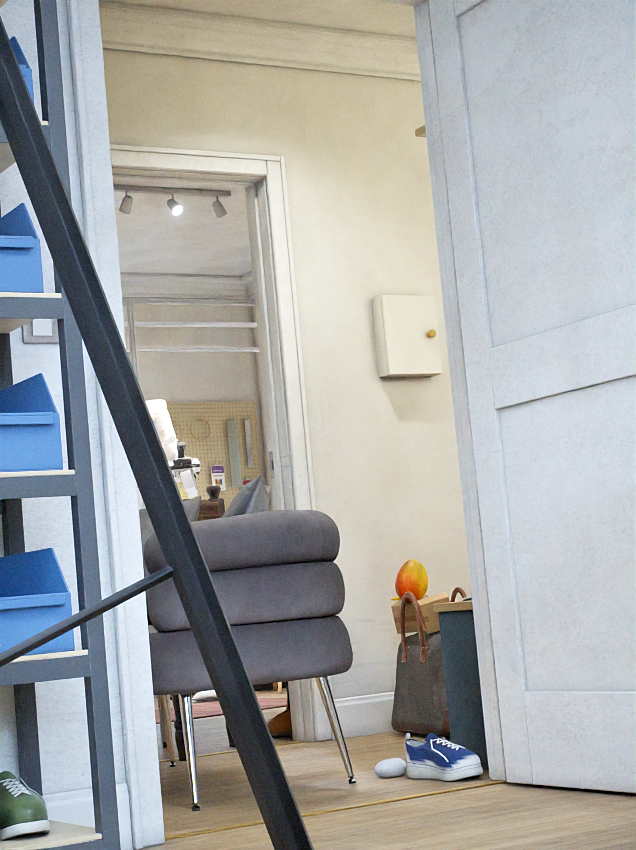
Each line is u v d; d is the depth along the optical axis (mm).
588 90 3769
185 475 6896
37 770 3428
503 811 3640
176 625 4176
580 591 3845
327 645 4389
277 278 6042
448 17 4230
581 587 3841
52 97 3238
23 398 3321
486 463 4139
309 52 6237
